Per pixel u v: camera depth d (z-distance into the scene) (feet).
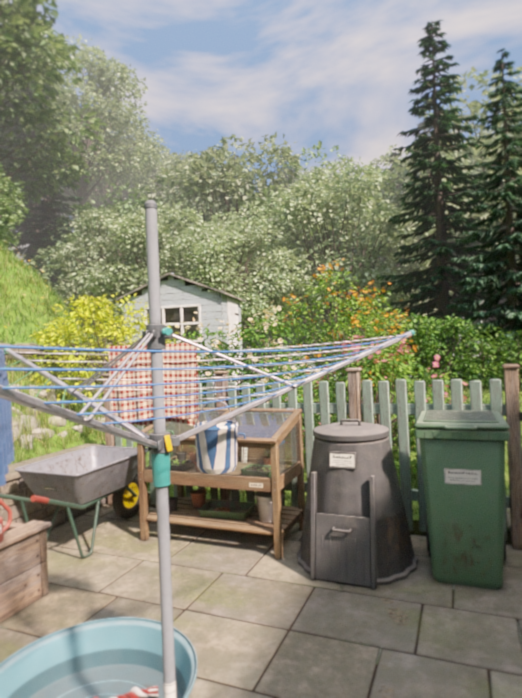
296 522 11.546
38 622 8.345
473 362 32.627
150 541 11.725
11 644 7.740
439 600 8.524
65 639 6.943
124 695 6.260
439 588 8.937
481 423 8.736
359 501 9.402
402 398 11.339
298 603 8.617
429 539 9.227
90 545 11.631
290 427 11.384
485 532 8.785
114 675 6.857
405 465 11.327
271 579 9.569
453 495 8.948
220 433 5.612
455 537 8.979
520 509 10.387
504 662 6.823
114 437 14.663
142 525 11.770
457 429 8.666
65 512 13.314
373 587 8.955
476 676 6.562
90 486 11.087
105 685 6.658
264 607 8.531
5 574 8.495
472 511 8.845
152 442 4.722
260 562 10.326
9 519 8.783
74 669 6.911
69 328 16.469
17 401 2.741
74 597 9.157
